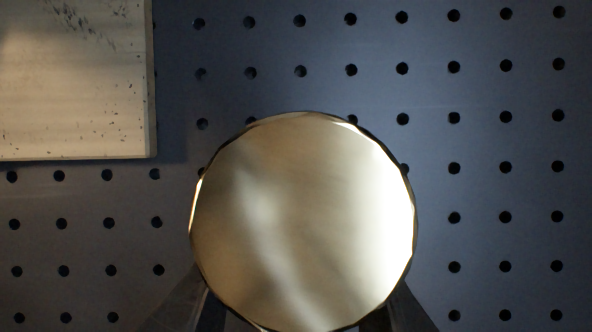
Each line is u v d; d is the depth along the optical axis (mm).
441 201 188
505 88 184
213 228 80
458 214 189
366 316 80
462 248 188
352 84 187
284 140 79
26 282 197
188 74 189
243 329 194
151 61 185
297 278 80
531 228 187
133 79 177
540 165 185
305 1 186
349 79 187
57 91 178
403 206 78
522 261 188
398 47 185
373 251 79
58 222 197
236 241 80
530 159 185
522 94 184
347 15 188
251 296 80
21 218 196
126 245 194
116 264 195
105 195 194
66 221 204
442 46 184
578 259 187
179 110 190
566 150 184
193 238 80
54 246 196
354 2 185
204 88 189
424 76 185
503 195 187
